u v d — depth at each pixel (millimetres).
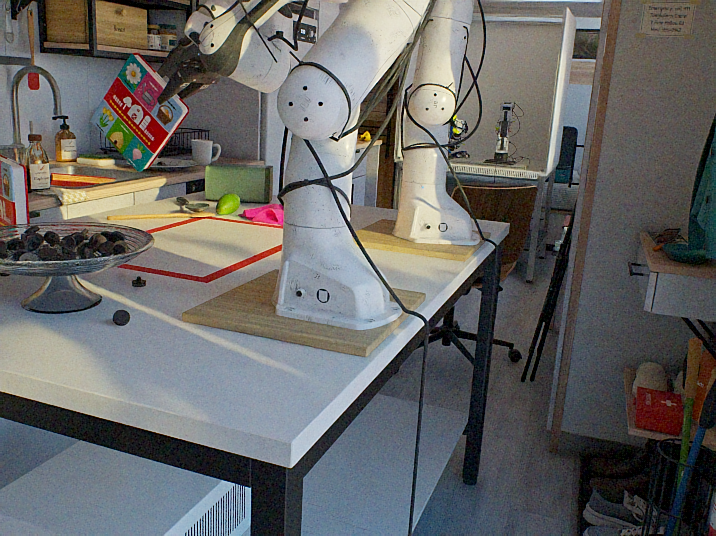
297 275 1094
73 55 2626
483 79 5467
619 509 2057
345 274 1071
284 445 743
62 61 2605
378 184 5413
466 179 5922
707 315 1779
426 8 1015
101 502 1372
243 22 1160
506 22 5295
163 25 2894
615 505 2057
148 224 1781
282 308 1097
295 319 1079
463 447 2522
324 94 965
